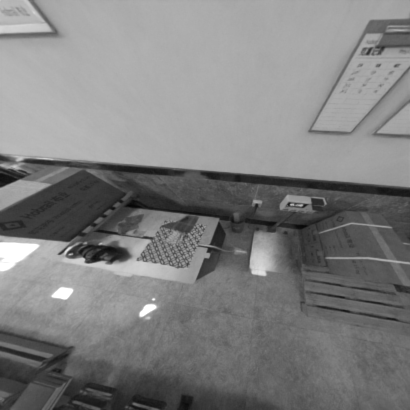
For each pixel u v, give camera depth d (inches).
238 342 36.84
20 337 37.48
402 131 15.57
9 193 22.67
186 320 40.04
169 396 30.77
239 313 41.19
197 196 42.44
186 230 31.86
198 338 37.37
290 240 55.24
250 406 29.87
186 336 37.65
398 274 22.56
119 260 26.95
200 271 27.85
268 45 11.15
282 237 56.19
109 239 30.25
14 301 43.25
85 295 44.41
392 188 25.08
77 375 32.86
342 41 10.43
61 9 10.88
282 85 13.52
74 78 15.59
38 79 16.25
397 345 36.47
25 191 23.06
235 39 11.09
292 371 33.33
